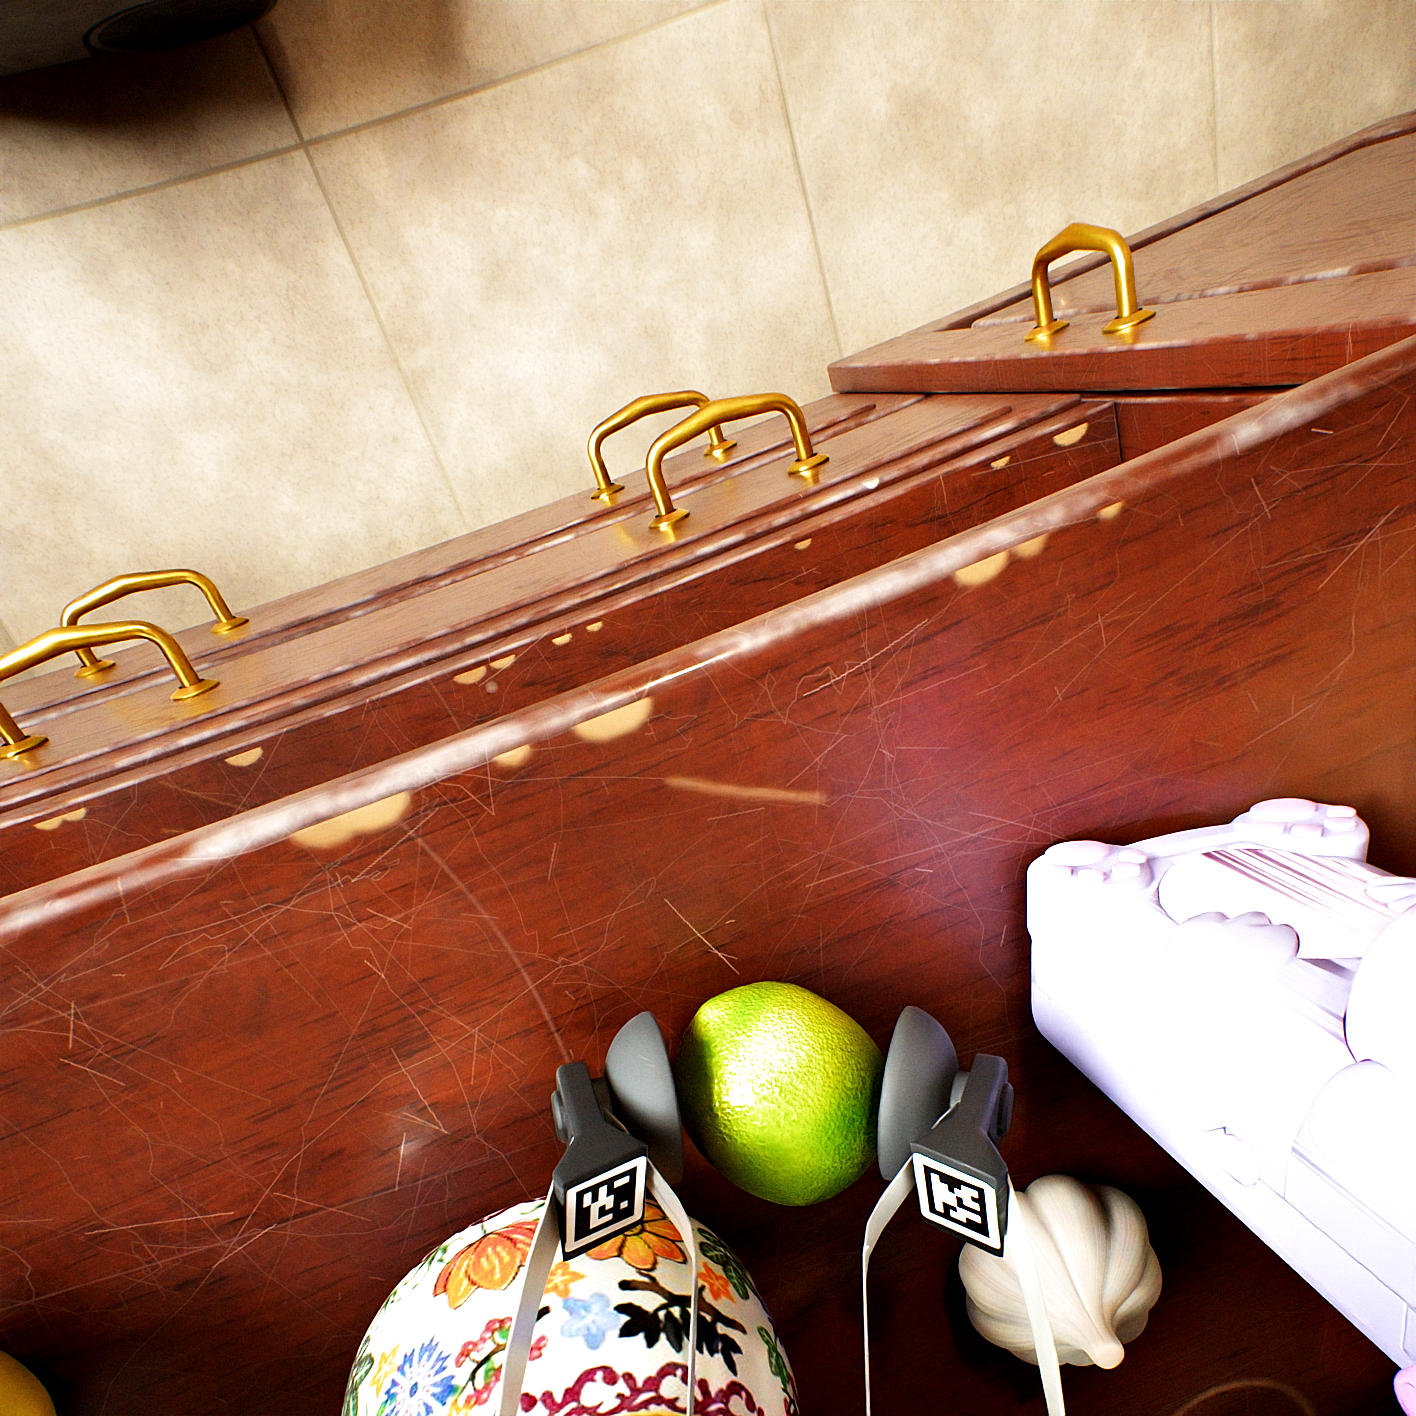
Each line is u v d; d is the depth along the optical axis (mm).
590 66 826
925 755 299
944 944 323
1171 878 299
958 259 929
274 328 832
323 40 788
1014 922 326
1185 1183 381
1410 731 336
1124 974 281
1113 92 918
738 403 591
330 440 862
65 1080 274
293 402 849
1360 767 336
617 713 274
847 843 303
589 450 745
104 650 876
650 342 892
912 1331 374
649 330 889
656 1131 265
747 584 528
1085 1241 333
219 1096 284
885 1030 328
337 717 504
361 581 746
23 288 795
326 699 522
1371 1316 222
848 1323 366
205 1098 284
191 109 784
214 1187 293
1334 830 311
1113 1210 344
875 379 786
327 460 866
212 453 848
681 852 292
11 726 565
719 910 300
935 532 542
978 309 830
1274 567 306
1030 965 333
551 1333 253
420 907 279
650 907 295
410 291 843
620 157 848
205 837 265
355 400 857
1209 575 302
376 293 839
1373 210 603
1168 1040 265
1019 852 318
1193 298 596
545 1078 306
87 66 767
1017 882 321
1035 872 308
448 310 852
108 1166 284
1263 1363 421
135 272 804
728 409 590
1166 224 858
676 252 876
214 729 517
